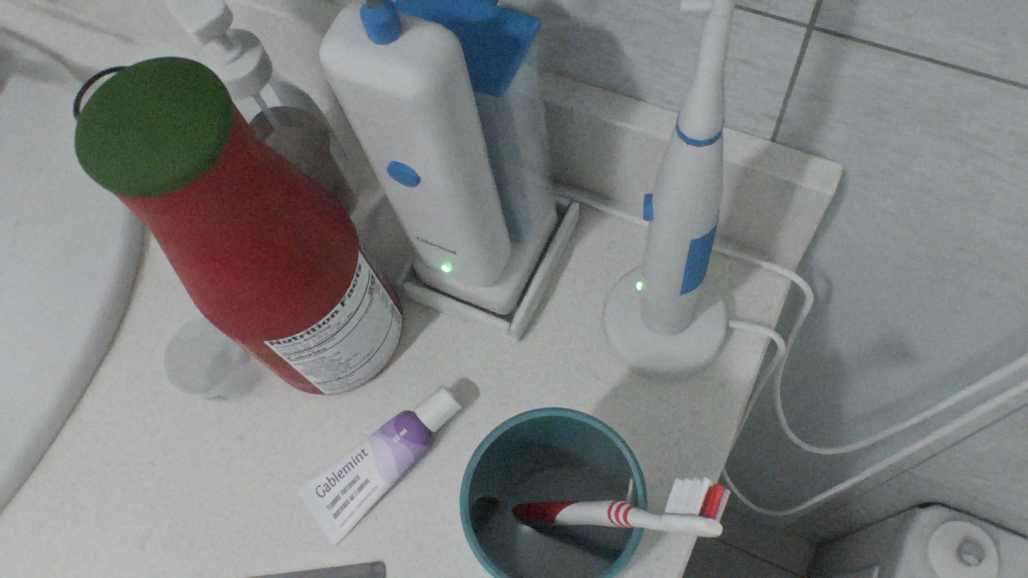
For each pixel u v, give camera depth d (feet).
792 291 1.700
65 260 1.581
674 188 0.961
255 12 1.528
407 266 1.483
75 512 1.435
